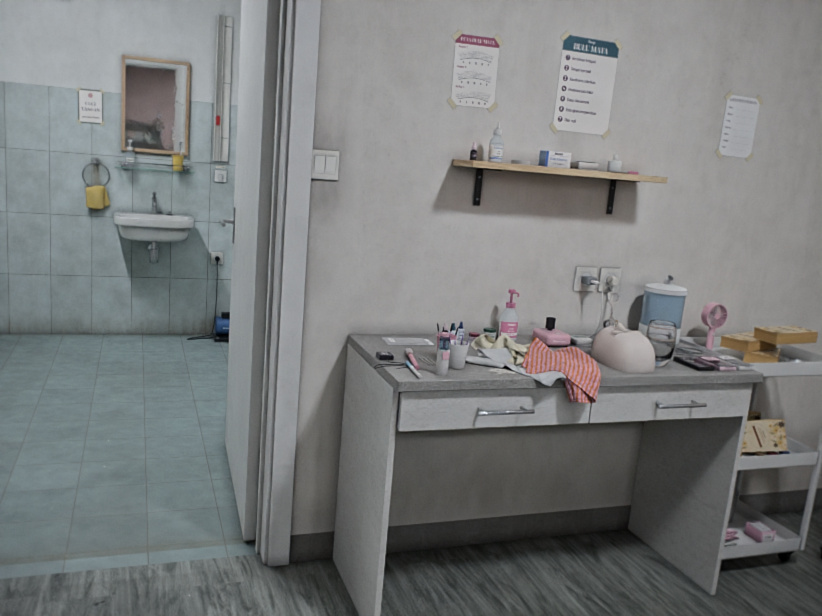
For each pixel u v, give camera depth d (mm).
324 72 2198
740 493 3110
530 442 2714
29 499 2779
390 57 2252
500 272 2527
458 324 2517
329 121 2233
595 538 2848
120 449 3289
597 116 2520
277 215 2303
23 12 4608
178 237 4848
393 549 2622
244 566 2457
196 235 5226
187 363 4646
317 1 2138
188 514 2767
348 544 2363
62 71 4745
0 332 4950
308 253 2298
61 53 4722
